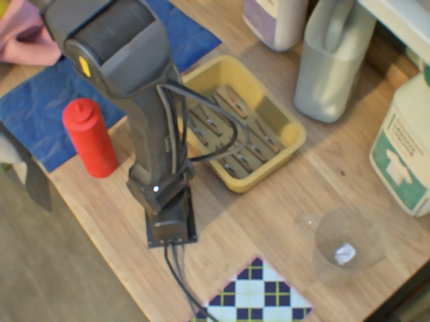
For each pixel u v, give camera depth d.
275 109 0.930
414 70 0.976
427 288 1.431
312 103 0.950
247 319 0.836
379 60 1.012
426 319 0.978
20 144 1.270
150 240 0.893
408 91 0.762
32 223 1.875
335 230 0.899
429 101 0.729
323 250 0.885
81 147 0.853
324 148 0.965
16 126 0.992
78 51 0.531
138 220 0.913
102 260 1.816
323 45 0.823
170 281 0.867
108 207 0.924
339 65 0.836
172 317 0.842
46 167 0.944
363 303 0.844
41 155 0.965
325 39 0.810
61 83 1.033
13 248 1.835
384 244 0.886
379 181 0.936
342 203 0.919
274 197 0.927
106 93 0.558
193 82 0.960
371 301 0.845
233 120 0.646
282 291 0.855
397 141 0.826
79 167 0.957
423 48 0.453
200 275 0.871
